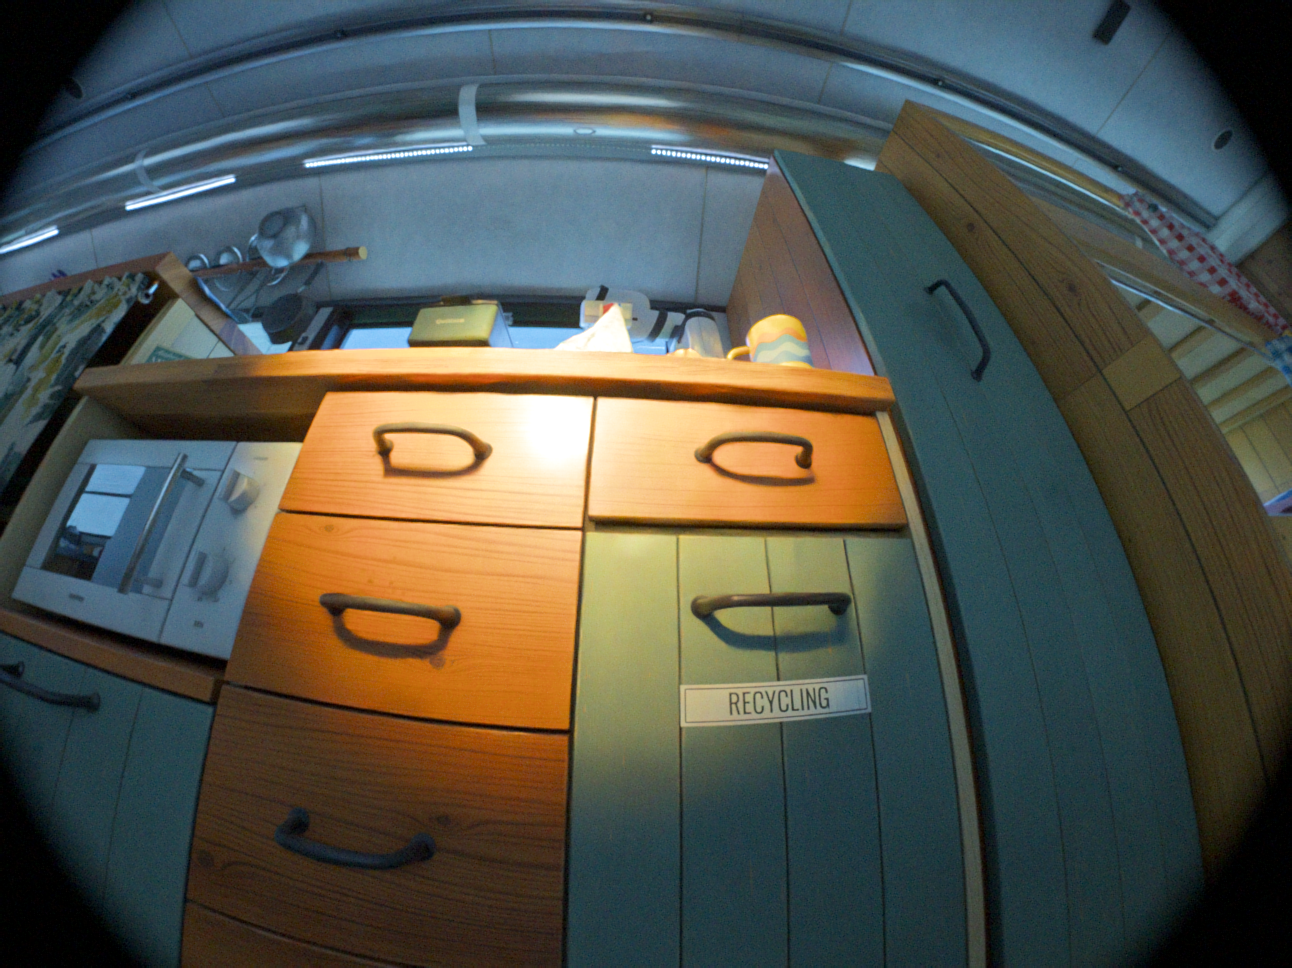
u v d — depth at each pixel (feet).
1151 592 1.169
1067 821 0.792
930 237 2.265
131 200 3.021
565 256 4.082
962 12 2.189
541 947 0.657
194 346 1.899
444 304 2.278
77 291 1.430
